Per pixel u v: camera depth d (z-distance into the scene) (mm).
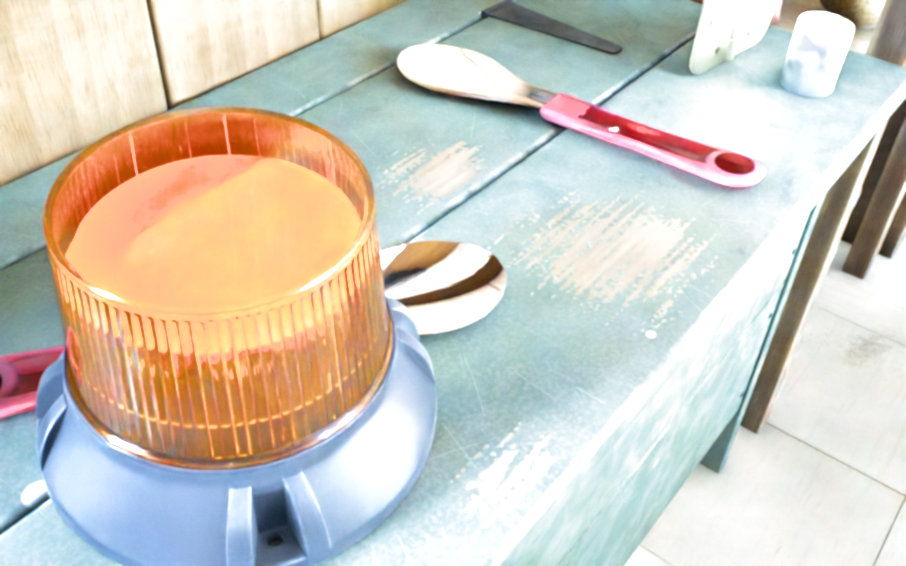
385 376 326
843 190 756
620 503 597
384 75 598
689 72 618
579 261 453
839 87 609
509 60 622
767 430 966
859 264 1160
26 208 470
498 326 414
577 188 503
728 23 608
